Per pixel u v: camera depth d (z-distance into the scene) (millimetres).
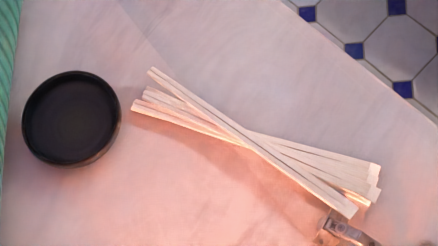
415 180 1022
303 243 1019
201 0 1124
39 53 1136
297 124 1061
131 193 1065
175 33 1117
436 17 1936
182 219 1048
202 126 1061
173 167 1067
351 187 1010
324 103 1063
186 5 1125
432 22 1934
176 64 1105
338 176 1015
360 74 1067
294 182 1041
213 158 1063
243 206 1042
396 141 1038
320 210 1027
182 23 1119
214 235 1037
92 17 1139
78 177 1081
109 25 1133
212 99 1085
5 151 1104
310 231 1022
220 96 1084
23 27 1149
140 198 1062
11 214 1079
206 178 1058
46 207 1076
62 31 1140
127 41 1123
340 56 1077
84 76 1092
